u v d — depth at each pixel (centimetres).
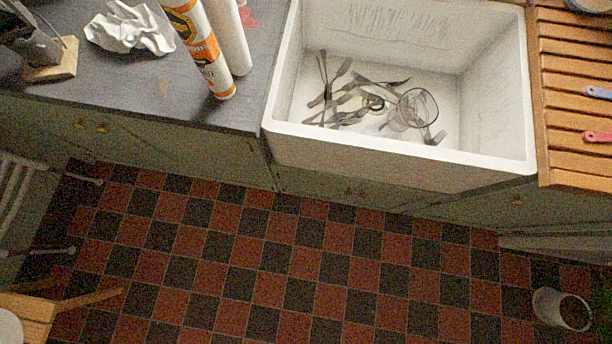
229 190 136.2
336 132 52.7
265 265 126.3
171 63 52.0
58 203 122.0
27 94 50.1
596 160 48.0
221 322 119.2
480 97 70.6
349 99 80.8
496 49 67.5
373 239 130.3
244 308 120.9
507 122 59.0
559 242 96.5
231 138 61.2
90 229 129.7
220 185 137.1
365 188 85.8
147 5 55.9
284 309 121.3
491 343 118.5
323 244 129.6
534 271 127.3
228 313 120.3
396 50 79.3
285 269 125.9
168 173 138.2
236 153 75.6
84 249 127.1
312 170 78.1
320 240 129.9
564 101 51.4
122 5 49.0
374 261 127.5
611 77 53.1
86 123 70.5
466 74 79.7
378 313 121.2
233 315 120.1
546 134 50.0
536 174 53.4
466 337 119.0
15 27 44.6
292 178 90.8
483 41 70.9
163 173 138.1
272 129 52.7
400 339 118.4
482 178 57.4
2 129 96.2
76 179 129.2
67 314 119.2
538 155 50.9
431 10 65.0
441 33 70.8
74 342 116.5
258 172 91.1
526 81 56.7
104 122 66.6
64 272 124.1
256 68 52.0
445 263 127.7
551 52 54.7
